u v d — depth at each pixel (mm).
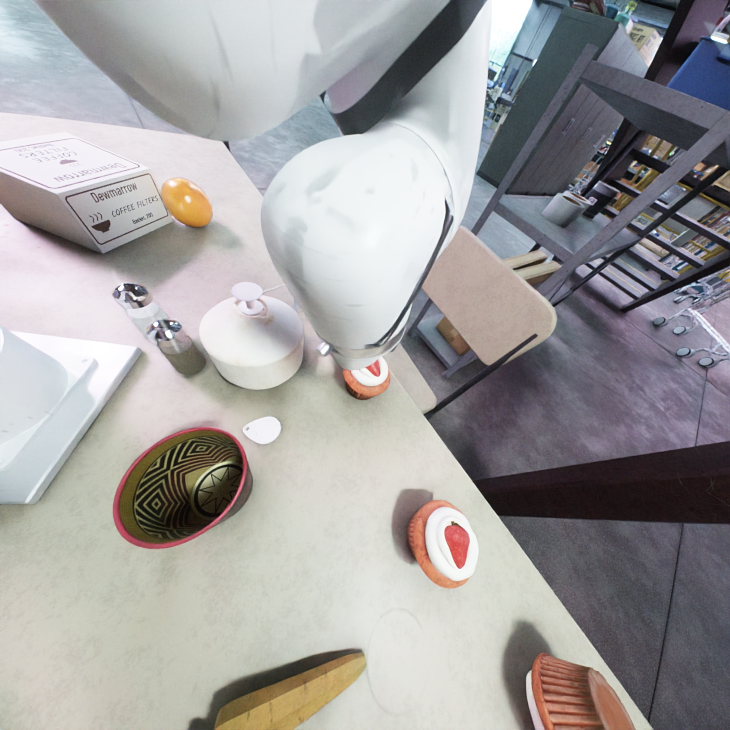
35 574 193
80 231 354
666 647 937
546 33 11885
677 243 1976
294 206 80
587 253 729
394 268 88
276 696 177
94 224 359
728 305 4303
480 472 1138
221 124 59
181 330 260
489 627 251
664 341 2614
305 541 249
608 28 3000
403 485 307
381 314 108
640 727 238
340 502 277
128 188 381
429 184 94
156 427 270
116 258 385
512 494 747
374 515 279
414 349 1491
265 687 183
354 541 260
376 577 248
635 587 1035
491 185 4615
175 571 213
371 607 234
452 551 221
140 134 625
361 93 101
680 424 1812
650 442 1600
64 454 231
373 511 281
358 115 87
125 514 158
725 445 411
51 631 180
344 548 254
